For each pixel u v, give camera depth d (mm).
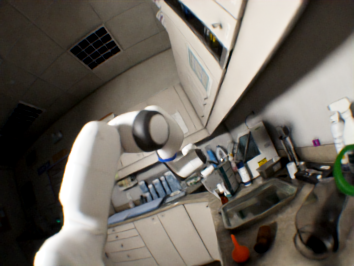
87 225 239
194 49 675
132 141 317
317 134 483
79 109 2394
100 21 1282
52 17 874
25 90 1385
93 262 161
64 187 212
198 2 358
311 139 536
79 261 135
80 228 228
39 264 94
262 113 936
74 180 215
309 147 548
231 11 262
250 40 295
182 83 1660
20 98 1420
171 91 1821
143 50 2111
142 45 1999
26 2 530
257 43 278
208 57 566
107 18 1294
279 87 638
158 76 2254
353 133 213
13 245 1396
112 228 1369
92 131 261
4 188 1987
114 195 2056
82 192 212
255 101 958
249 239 365
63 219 1541
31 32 836
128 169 1764
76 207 201
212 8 320
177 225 1294
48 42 1095
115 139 290
